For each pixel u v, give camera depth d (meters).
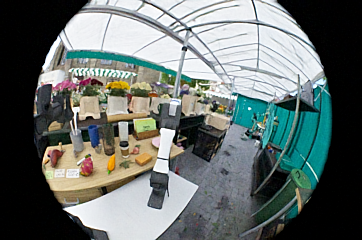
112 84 0.872
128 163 0.463
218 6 0.519
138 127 0.761
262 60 1.592
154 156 0.600
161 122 0.415
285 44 0.451
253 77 3.156
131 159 0.505
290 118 1.445
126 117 0.916
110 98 0.879
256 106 5.193
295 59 0.480
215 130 2.015
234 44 1.419
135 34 1.168
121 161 0.456
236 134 4.057
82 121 0.601
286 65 0.885
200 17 0.814
